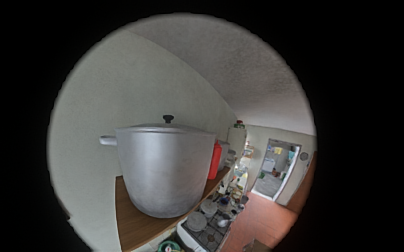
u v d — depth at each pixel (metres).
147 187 0.116
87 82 0.118
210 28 0.117
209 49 0.228
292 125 0.741
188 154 0.115
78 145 0.151
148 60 0.226
